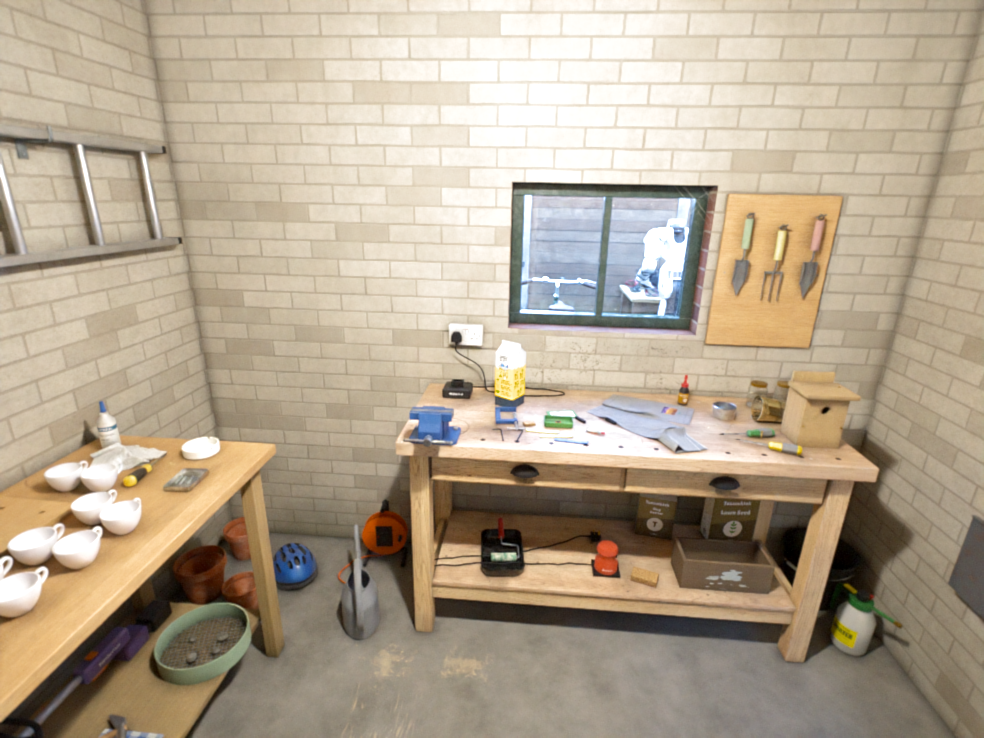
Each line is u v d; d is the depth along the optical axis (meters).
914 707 1.821
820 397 1.710
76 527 1.325
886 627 2.066
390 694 1.829
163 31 1.967
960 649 1.716
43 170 1.575
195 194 2.155
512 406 2.058
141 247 1.871
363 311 2.259
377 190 2.091
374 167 2.063
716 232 2.037
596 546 2.247
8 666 0.938
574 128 1.959
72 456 1.675
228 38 1.957
